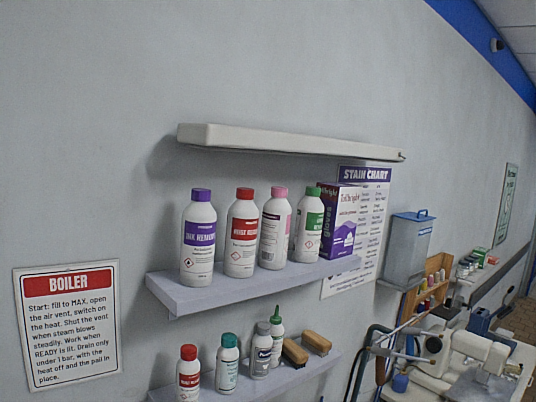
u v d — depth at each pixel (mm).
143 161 691
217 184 814
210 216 681
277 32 850
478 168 2048
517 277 4250
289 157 946
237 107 814
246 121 837
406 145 1353
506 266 3289
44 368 604
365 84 1115
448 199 1759
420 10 1296
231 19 760
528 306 4290
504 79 2259
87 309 653
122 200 676
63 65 559
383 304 1464
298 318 1092
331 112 1027
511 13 1719
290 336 1084
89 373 670
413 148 1397
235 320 921
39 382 599
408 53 1270
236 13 766
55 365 619
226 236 767
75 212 618
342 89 1043
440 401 1485
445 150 1630
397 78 1239
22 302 567
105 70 610
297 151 752
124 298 708
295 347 975
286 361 974
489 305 3161
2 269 542
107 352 692
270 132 694
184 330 820
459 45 1602
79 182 615
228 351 794
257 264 862
